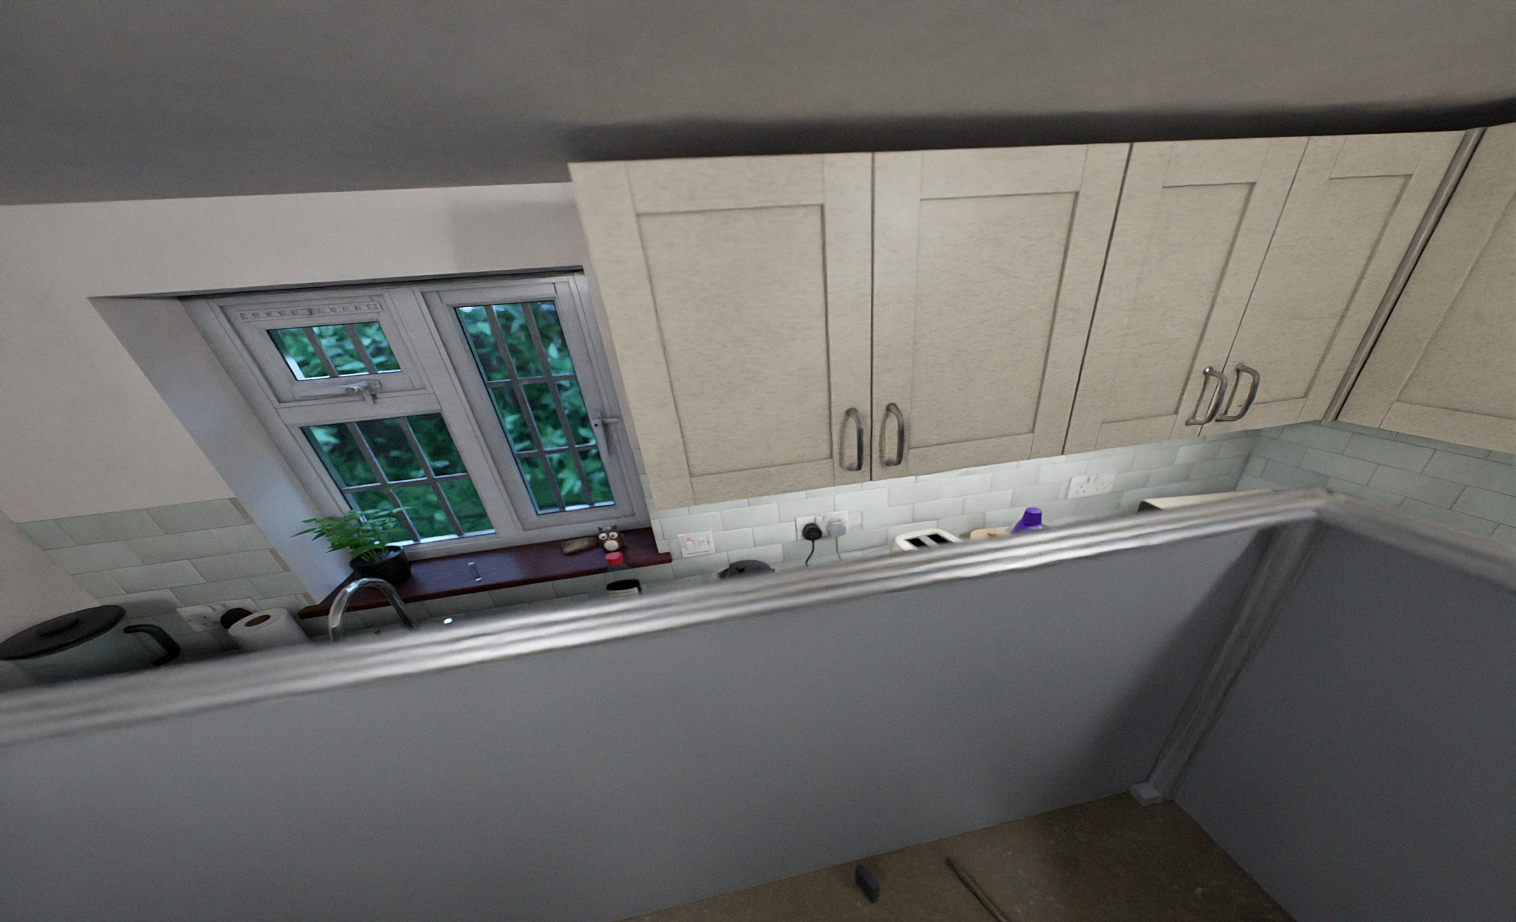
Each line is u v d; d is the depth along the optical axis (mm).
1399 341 948
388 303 1052
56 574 1011
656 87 493
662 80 478
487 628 422
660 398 773
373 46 378
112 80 400
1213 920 680
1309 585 583
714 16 371
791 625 505
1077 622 595
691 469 850
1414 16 460
